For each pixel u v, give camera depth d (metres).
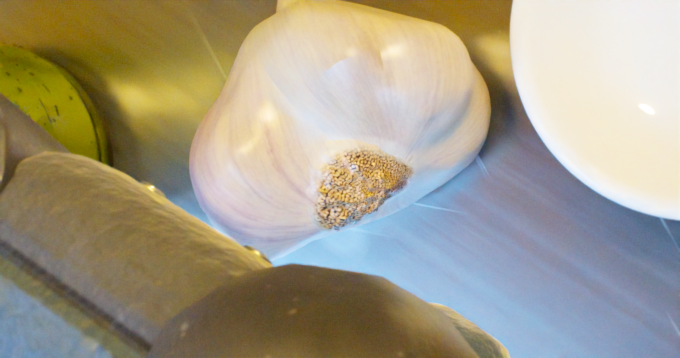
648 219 0.275
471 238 0.290
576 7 0.269
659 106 0.269
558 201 0.282
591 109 0.268
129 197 0.068
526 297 0.285
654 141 0.266
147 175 0.320
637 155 0.264
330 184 0.252
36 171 0.069
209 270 0.064
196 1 0.312
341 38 0.244
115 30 0.321
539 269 0.284
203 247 0.065
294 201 0.255
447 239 0.292
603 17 0.271
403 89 0.245
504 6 0.284
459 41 0.255
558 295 0.283
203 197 0.257
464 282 0.291
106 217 0.066
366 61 0.242
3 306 0.063
